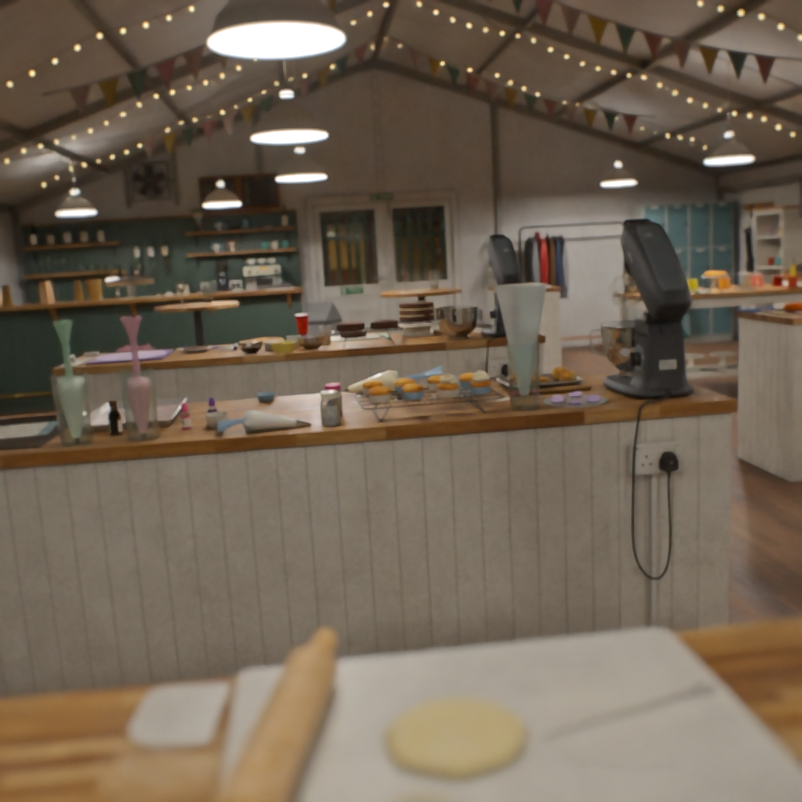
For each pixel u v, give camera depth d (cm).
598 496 244.6
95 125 745.0
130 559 233.3
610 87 878.6
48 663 235.6
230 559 236.3
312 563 238.9
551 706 84.8
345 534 238.5
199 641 239.2
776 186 1002.9
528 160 1101.2
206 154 1058.5
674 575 251.2
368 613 243.0
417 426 234.5
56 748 84.1
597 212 1122.1
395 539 240.3
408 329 473.1
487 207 1105.8
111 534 231.6
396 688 90.2
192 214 1047.5
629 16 689.7
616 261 1135.1
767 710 83.7
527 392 266.8
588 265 1132.5
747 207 1047.9
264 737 72.4
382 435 233.8
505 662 94.5
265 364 427.8
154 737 84.9
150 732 85.9
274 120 423.5
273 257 1075.1
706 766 73.5
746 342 512.8
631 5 665.9
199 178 1048.5
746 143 958.3
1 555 229.4
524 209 1111.5
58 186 1040.0
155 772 79.3
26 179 923.1
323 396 235.9
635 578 250.0
